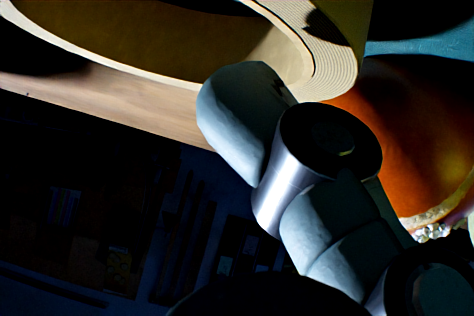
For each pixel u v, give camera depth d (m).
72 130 3.201
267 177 0.066
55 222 3.148
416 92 0.123
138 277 3.298
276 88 0.071
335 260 0.053
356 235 0.053
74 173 2.181
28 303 3.105
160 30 0.140
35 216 3.129
